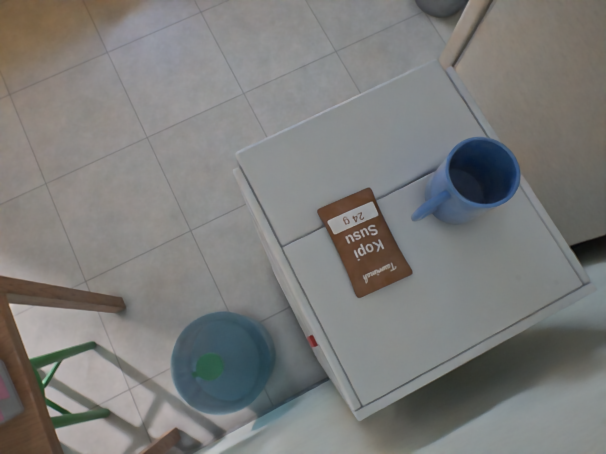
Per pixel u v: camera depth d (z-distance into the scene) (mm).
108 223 1633
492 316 543
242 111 1730
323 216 562
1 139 1702
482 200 567
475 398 593
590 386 458
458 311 544
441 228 566
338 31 1806
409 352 533
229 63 1774
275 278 1591
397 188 579
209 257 1607
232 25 1811
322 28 1809
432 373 528
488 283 551
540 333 734
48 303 1110
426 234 564
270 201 573
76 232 1625
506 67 1018
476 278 552
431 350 534
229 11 1824
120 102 1736
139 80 1757
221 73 1764
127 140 1702
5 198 1652
